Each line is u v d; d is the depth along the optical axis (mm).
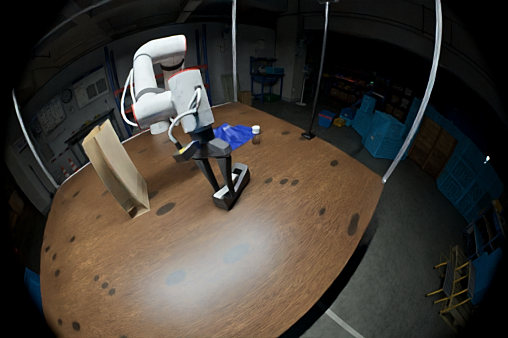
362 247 1005
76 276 136
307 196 459
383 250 941
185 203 426
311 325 598
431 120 1436
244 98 3157
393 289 636
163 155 612
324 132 2544
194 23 1718
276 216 406
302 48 2857
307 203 439
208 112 298
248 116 931
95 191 418
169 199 433
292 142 698
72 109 1002
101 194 412
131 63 1511
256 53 2879
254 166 561
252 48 2858
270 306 232
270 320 207
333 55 4662
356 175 537
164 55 396
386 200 1374
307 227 379
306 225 384
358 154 2070
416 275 632
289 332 576
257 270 296
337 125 2836
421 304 372
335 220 391
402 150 394
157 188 464
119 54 1217
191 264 293
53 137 806
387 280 720
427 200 1297
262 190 476
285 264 306
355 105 3154
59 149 1027
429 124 1509
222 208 421
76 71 695
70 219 274
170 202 425
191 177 511
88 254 218
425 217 1094
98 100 1413
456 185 1051
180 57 469
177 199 435
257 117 920
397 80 2880
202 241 342
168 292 230
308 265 301
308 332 559
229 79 3055
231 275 284
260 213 413
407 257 811
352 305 653
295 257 318
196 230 364
